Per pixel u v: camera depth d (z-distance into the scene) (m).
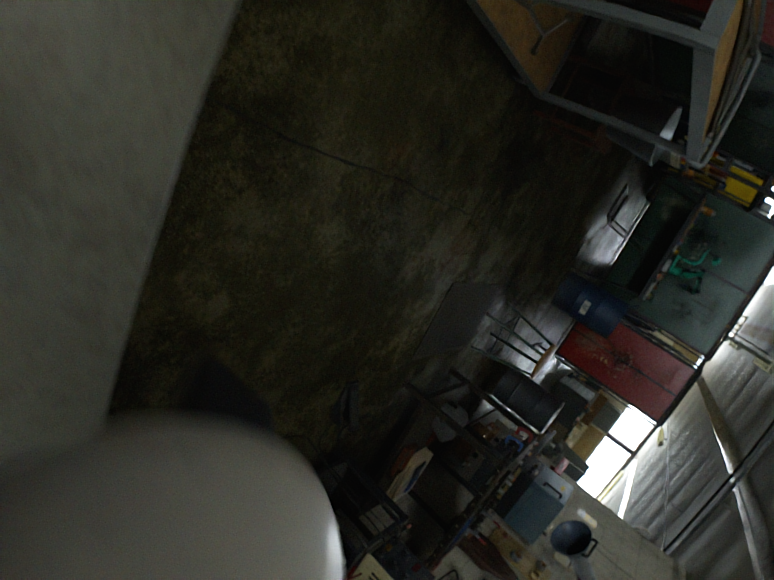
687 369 4.863
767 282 11.831
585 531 2.599
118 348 0.191
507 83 1.933
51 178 0.135
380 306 2.209
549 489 4.099
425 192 1.939
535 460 4.521
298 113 1.246
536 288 4.250
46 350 0.165
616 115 2.053
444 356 3.359
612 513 5.486
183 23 0.139
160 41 0.137
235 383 0.084
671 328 4.975
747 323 11.303
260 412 0.086
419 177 1.845
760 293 11.942
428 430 3.414
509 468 2.839
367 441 3.156
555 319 5.896
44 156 0.130
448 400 3.354
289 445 2.320
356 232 1.740
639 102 1.997
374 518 3.638
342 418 2.621
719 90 1.217
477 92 1.809
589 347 5.519
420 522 3.839
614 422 15.179
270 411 0.090
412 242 2.093
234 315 1.504
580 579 2.637
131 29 0.129
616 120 1.676
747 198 4.810
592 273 6.113
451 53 1.562
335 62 1.237
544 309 5.037
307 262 1.627
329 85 1.268
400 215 1.897
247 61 1.052
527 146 2.424
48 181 0.135
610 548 4.729
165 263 1.200
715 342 4.691
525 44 1.570
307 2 1.072
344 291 1.905
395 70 1.418
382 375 2.702
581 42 2.227
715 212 4.696
